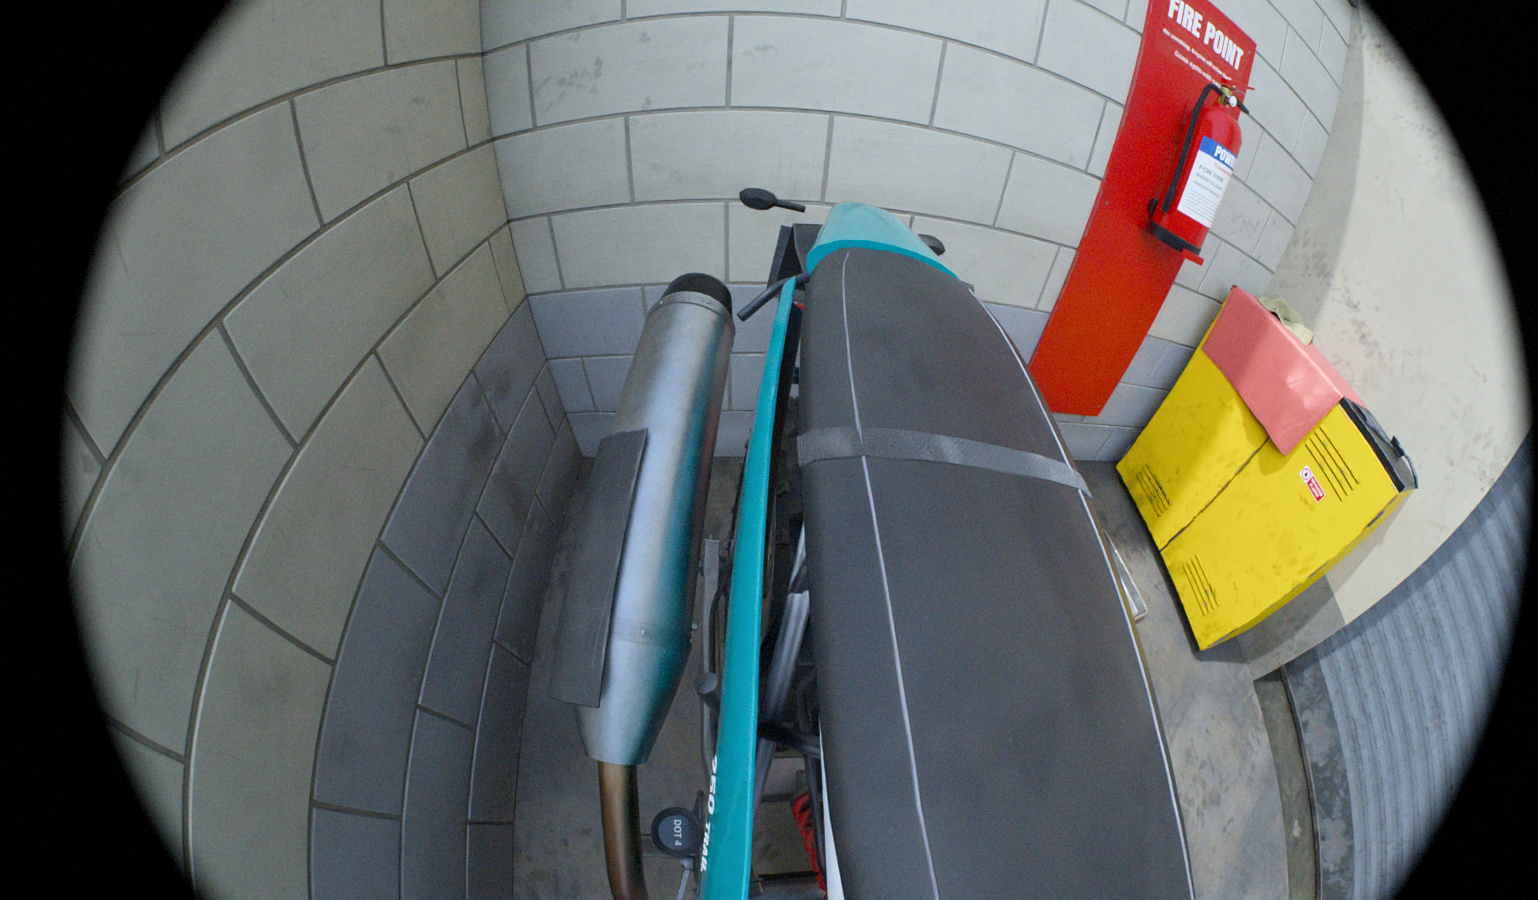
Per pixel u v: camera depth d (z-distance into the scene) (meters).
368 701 0.376
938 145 0.722
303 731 0.238
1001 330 0.367
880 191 0.806
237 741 0.131
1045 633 0.190
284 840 0.128
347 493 0.398
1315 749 0.602
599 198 0.766
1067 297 0.982
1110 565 0.243
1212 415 0.969
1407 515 0.379
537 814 0.684
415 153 0.410
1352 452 0.476
